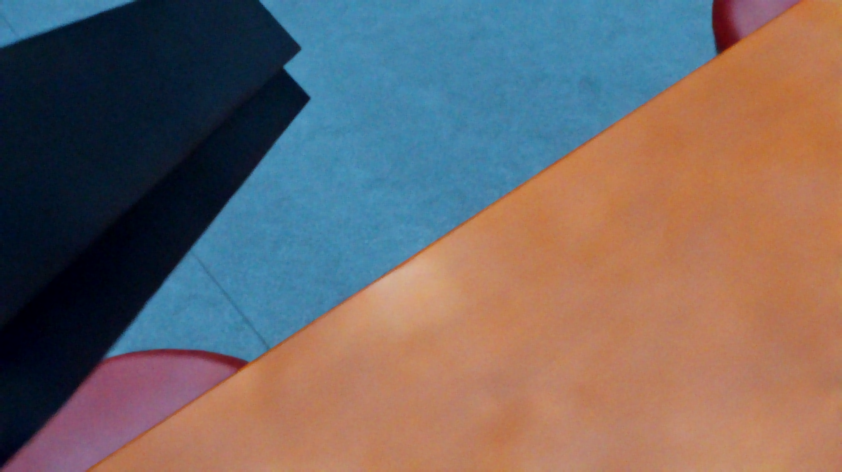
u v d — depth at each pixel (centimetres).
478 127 212.6
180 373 89.3
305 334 52.6
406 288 53.4
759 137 56.1
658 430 46.3
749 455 44.9
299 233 202.1
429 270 53.9
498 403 48.4
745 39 61.0
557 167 57.0
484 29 231.5
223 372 88.7
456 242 54.8
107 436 86.1
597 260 52.7
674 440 45.9
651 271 51.7
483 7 236.4
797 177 54.0
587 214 54.6
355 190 207.0
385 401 49.4
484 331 51.0
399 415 48.8
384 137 215.1
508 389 48.8
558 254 53.3
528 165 203.9
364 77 227.8
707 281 50.8
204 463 48.9
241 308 192.8
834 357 47.2
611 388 48.0
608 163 56.6
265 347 186.3
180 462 49.1
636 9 227.7
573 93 214.5
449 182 204.4
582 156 57.2
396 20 238.4
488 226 55.2
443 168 207.0
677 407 46.8
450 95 219.9
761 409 46.1
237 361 89.9
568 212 54.9
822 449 44.5
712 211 53.5
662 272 51.6
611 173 56.1
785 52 59.8
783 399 46.3
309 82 229.6
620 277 51.8
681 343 48.9
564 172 56.7
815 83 57.9
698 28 220.8
